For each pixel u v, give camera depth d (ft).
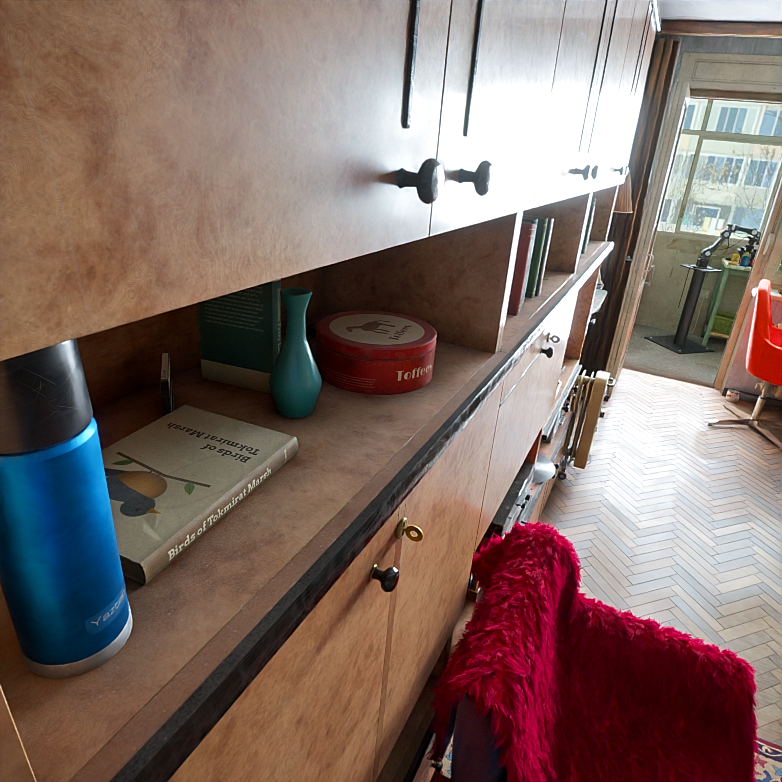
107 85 0.677
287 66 0.966
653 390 14.483
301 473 1.987
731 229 16.534
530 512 6.705
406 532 2.214
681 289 19.360
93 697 1.145
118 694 1.157
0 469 0.956
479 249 3.129
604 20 3.544
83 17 0.628
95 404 2.303
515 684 3.170
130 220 0.758
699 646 4.337
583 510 9.321
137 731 1.087
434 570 2.965
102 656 1.212
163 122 0.766
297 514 1.771
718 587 7.800
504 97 2.095
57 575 1.076
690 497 9.909
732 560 8.368
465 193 1.960
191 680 1.203
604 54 3.902
